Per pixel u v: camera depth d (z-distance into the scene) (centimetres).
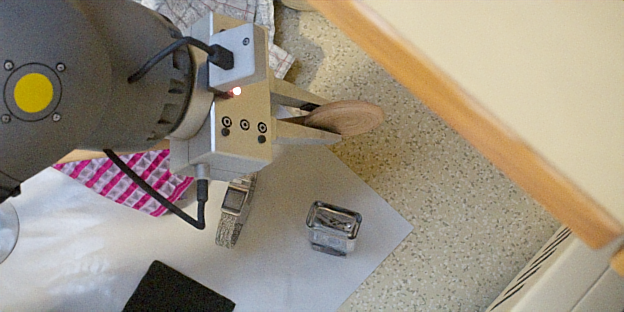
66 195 80.2
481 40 22.1
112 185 78.1
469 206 79.4
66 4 46.7
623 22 17.0
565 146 22.9
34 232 79.1
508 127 24.8
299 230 78.8
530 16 19.4
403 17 24.6
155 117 55.3
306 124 68.1
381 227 78.8
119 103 53.2
